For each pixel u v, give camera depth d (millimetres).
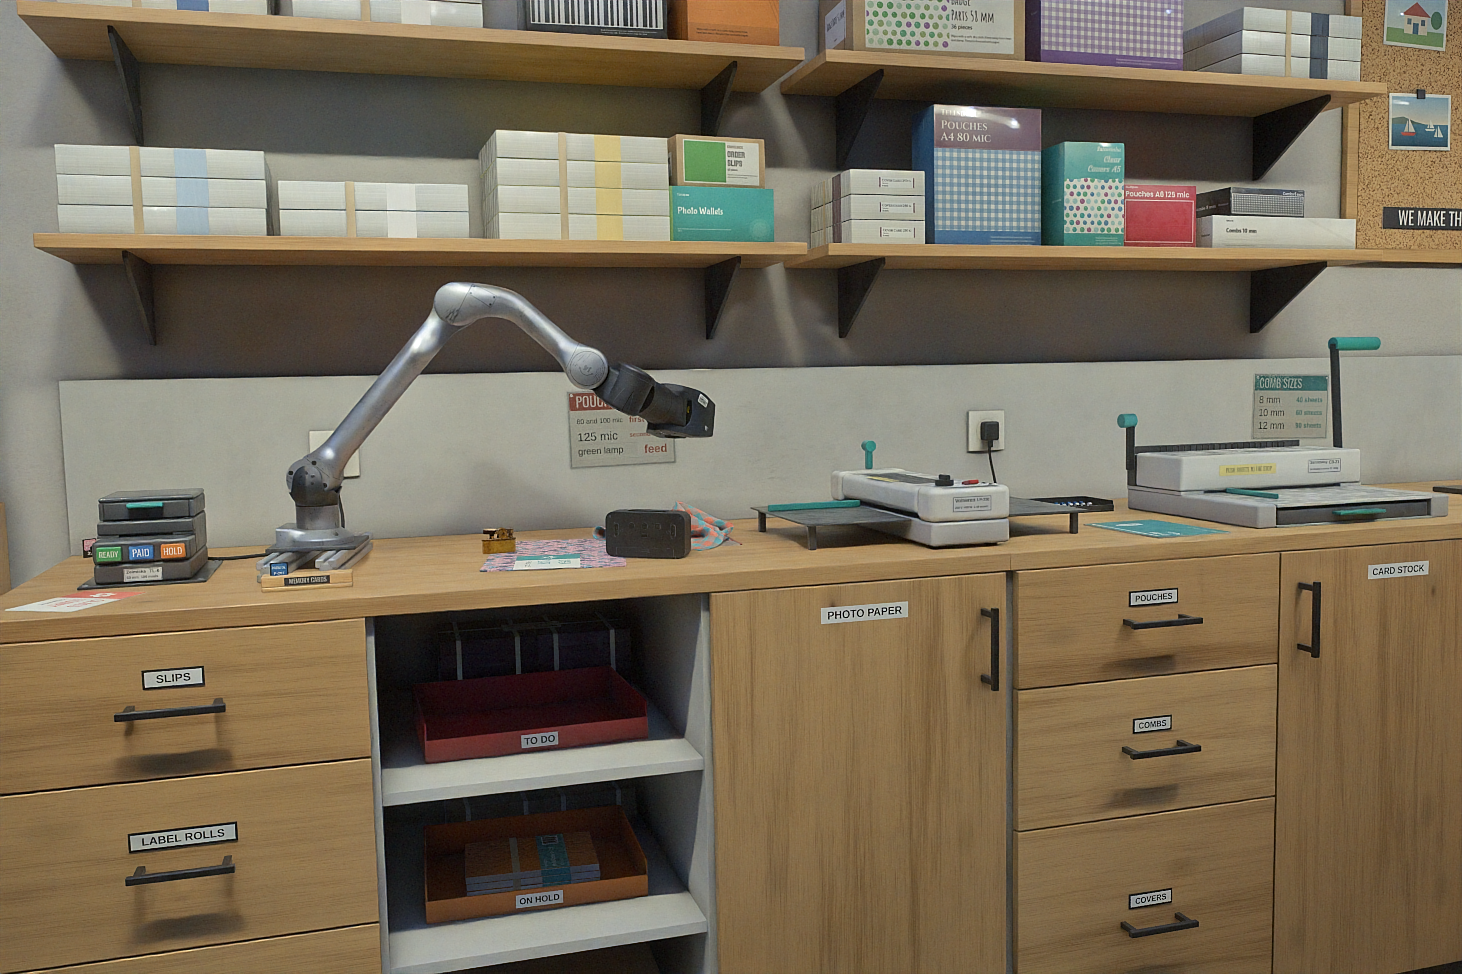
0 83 2012
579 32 2050
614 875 1983
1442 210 2848
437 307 1867
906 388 2504
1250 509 2115
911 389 2507
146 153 1872
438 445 2244
